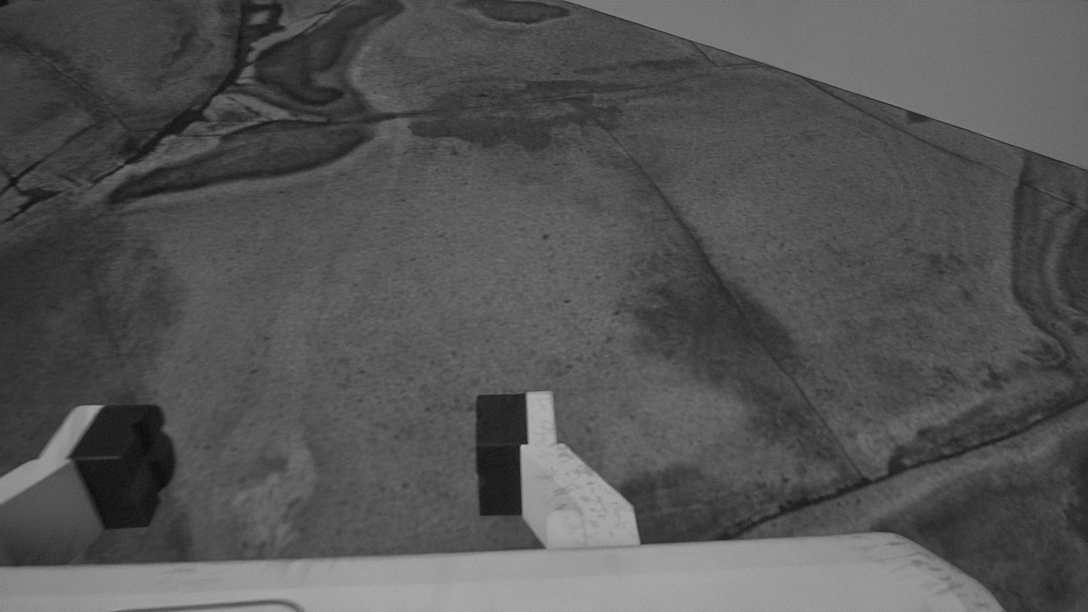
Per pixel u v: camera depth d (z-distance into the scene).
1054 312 0.409
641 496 0.322
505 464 0.139
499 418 0.142
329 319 0.386
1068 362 0.384
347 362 0.367
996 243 0.448
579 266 0.420
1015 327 0.400
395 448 0.334
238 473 0.322
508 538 0.306
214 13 0.619
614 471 0.330
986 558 0.307
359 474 0.324
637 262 0.424
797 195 0.473
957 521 0.318
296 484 0.320
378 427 0.341
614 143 0.506
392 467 0.327
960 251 0.442
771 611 0.097
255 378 0.358
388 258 0.419
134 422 0.141
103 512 0.140
